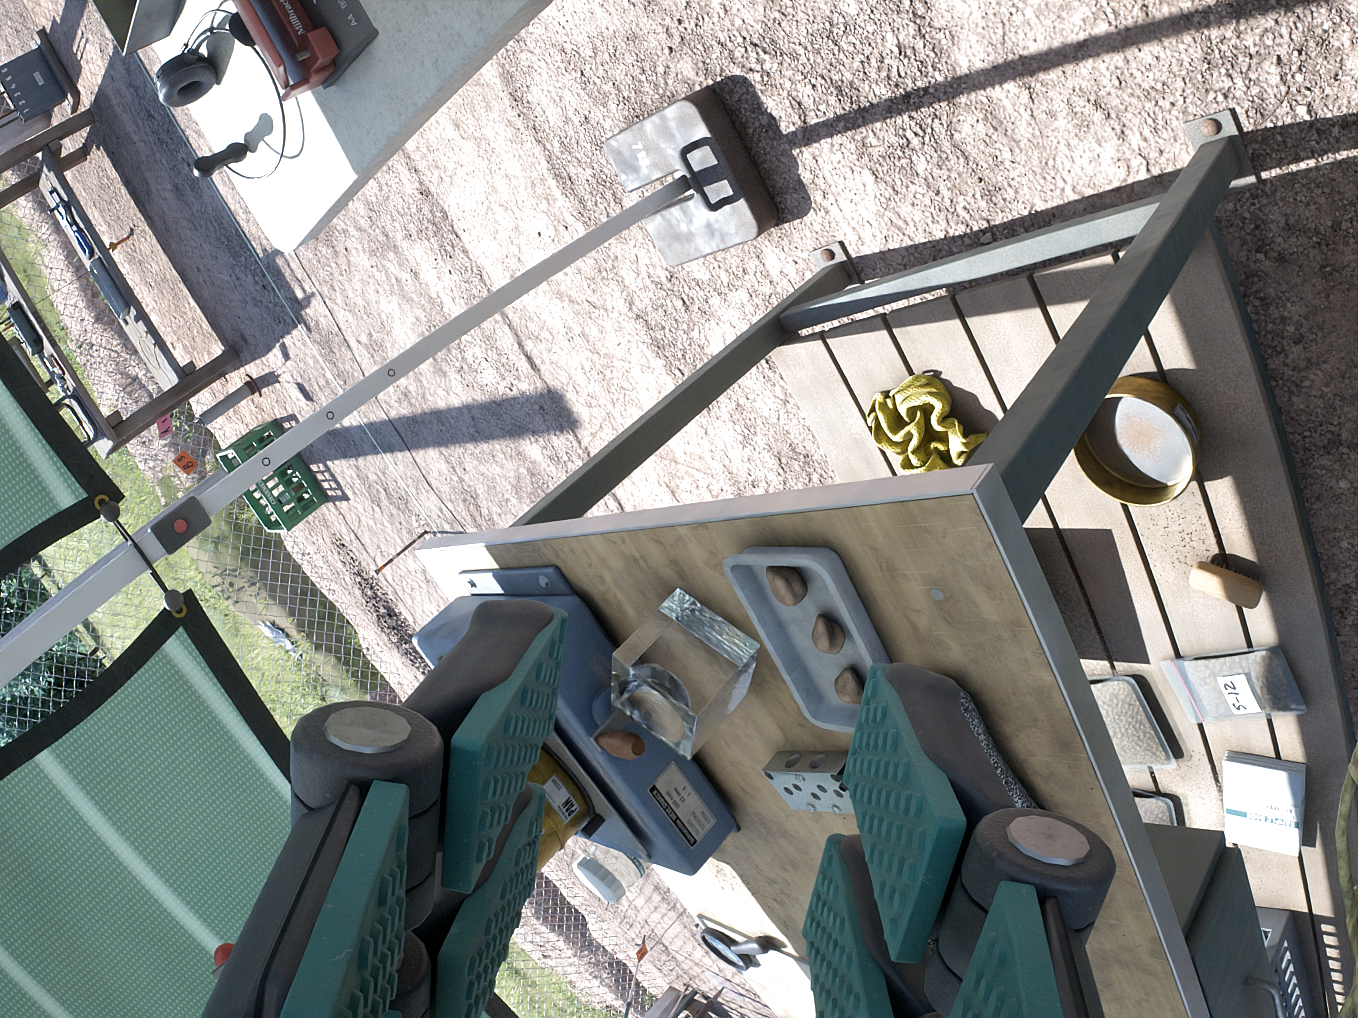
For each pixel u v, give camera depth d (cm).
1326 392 107.6
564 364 213.8
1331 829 120.4
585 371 210.3
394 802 8.4
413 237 221.9
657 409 124.0
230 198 275.8
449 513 305.6
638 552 76.5
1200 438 100.5
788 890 100.9
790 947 112.7
